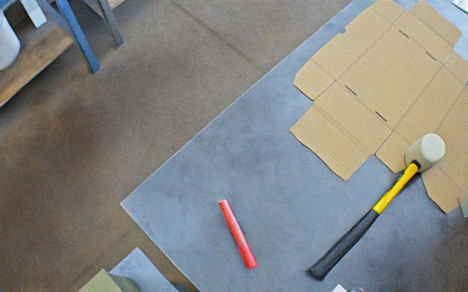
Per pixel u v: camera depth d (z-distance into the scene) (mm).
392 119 788
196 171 759
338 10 1986
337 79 828
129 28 1968
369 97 809
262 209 727
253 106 810
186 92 1805
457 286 648
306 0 2014
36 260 1514
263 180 749
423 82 823
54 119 1774
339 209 722
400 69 837
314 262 686
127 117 1764
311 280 673
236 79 1824
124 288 667
